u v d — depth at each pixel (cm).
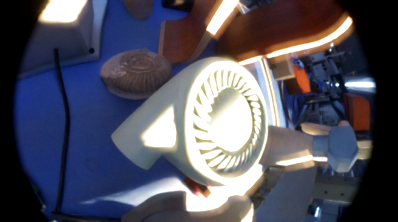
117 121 13.8
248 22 15.3
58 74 7.6
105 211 10.5
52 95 8.6
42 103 7.6
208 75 7.6
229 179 7.2
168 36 17.3
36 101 7.0
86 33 8.8
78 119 10.8
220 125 7.8
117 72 9.4
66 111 9.3
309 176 18.2
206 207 19.5
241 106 9.0
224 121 7.9
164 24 17.5
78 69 10.9
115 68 9.7
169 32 17.4
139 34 16.0
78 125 10.8
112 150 13.0
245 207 6.6
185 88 6.3
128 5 12.0
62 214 5.8
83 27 7.5
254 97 10.4
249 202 7.6
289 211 12.8
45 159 7.1
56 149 8.4
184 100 6.1
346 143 5.7
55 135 8.6
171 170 17.0
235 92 9.2
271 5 11.9
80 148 10.6
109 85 10.0
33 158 5.8
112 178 12.3
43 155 7.0
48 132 8.0
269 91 38.8
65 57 8.6
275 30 12.3
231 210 6.4
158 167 16.0
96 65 12.4
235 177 7.6
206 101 7.2
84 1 5.7
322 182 16.0
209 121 7.7
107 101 13.2
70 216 6.5
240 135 8.6
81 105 11.2
